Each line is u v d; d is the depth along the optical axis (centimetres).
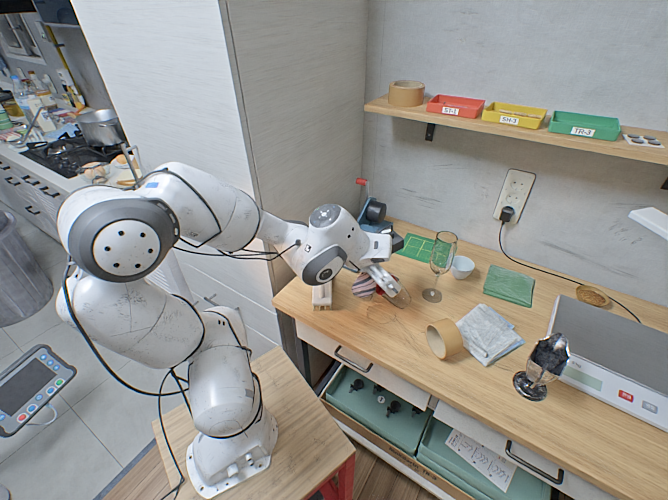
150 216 39.9
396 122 109.2
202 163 87.1
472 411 70.5
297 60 78.5
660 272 89.7
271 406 90.2
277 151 83.3
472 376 76.5
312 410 89.3
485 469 108.9
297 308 93.2
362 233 75.2
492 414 69.7
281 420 87.3
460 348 76.4
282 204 92.5
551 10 74.6
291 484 76.1
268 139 79.2
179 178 46.1
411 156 112.6
